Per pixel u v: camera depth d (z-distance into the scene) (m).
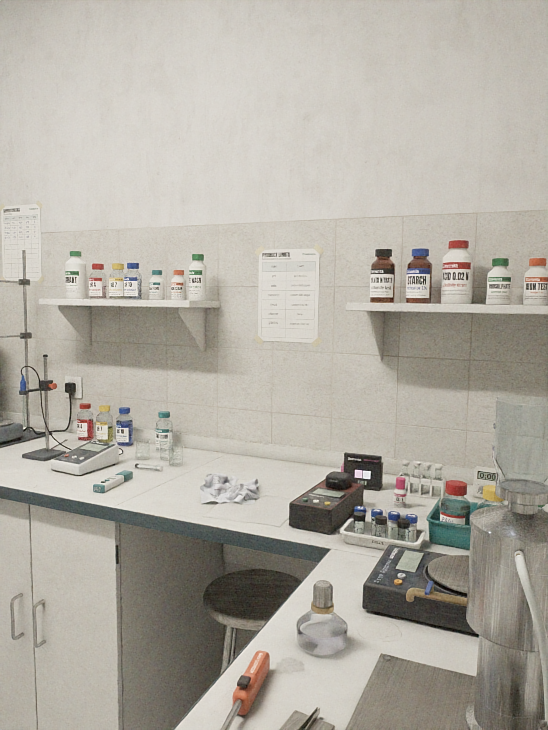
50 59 2.230
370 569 1.161
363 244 1.805
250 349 1.991
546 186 1.590
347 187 1.811
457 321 1.713
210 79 1.966
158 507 1.495
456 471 1.737
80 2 2.152
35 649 1.682
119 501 1.535
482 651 0.700
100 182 2.184
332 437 1.899
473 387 1.710
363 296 1.818
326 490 1.463
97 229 2.207
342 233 1.828
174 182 2.056
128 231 2.150
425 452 1.783
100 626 1.574
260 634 0.926
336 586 1.089
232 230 1.980
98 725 1.609
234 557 2.050
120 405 2.233
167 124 2.048
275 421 1.976
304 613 0.916
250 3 1.886
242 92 1.924
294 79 1.849
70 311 2.147
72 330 2.296
